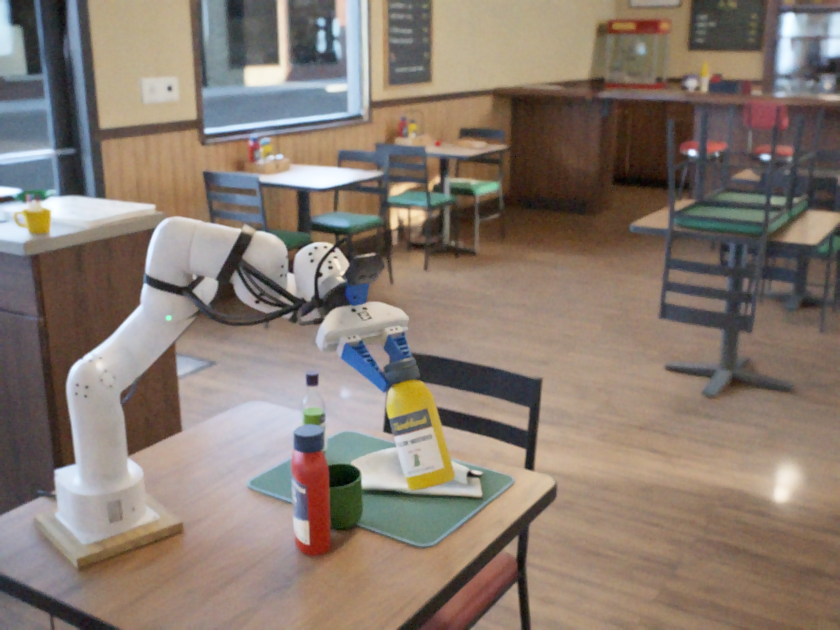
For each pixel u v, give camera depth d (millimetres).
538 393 2053
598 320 5326
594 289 5966
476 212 7003
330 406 4108
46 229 2500
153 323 1580
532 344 4919
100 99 4771
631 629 2575
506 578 2031
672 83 10078
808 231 3958
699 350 4824
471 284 6086
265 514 1643
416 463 1242
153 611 1368
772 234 3900
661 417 3988
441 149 6720
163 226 1409
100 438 1511
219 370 4546
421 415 1245
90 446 1512
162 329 1583
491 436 2149
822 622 2604
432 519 1617
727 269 3859
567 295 5831
